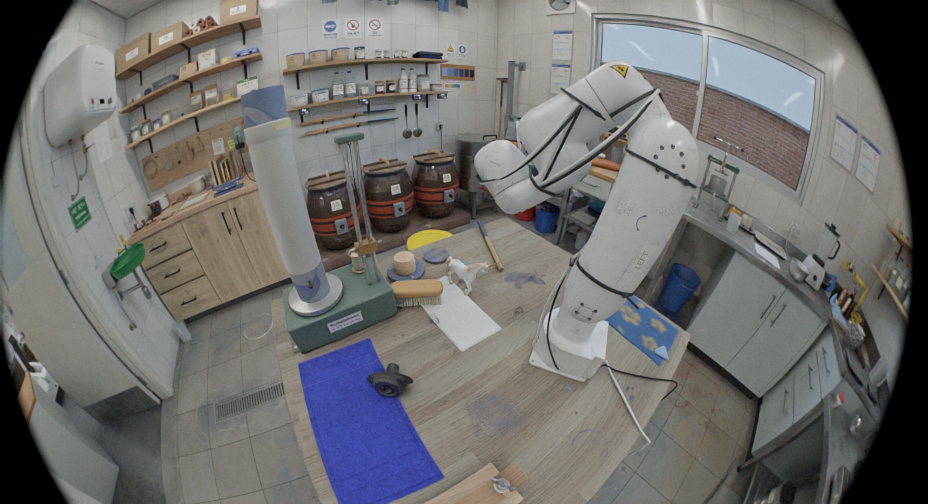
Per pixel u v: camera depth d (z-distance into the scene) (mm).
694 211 1142
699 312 1159
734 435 685
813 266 479
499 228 968
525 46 2093
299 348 486
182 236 1123
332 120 1929
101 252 526
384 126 2236
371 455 341
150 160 1015
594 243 258
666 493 609
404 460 340
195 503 428
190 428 762
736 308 915
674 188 175
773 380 641
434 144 2641
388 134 2301
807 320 457
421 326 588
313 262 467
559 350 448
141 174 1003
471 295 675
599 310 283
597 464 312
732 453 604
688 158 159
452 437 379
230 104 1323
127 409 560
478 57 2338
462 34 2093
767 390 671
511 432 384
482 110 2741
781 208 776
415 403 432
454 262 668
